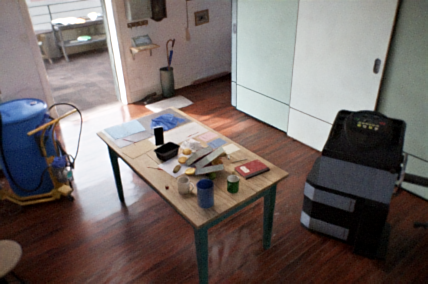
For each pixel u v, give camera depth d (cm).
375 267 268.5
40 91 456.2
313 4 351.1
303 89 396.8
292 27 384.3
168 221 317.4
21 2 404.1
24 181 325.7
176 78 583.2
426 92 297.9
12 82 431.7
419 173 326.2
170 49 555.0
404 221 309.6
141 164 264.0
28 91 447.1
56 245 296.2
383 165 243.5
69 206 338.7
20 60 428.1
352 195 265.8
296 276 263.4
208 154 247.9
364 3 310.9
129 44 508.8
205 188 224.5
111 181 371.4
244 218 318.1
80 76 653.5
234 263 275.2
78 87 606.0
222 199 226.9
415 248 283.3
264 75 442.5
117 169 324.5
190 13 553.2
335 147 256.5
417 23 285.7
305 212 297.9
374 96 332.5
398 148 241.4
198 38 580.8
